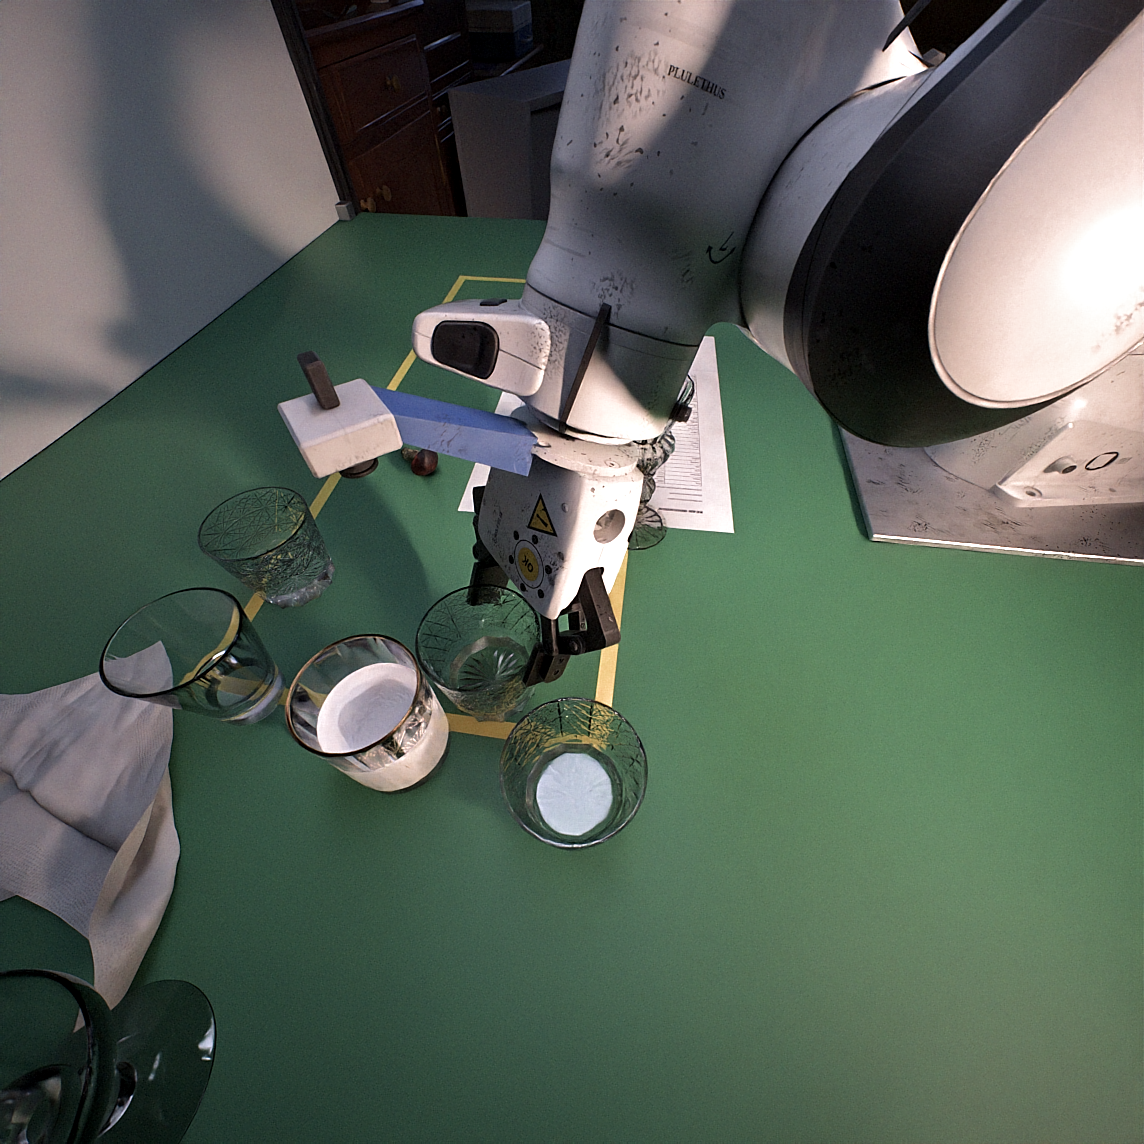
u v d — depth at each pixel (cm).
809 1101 26.4
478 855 33.3
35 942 31.1
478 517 35.8
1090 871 32.6
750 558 48.7
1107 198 10.9
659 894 31.8
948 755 36.9
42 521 53.0
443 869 32.8
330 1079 27.1
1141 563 47.0
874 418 15.5
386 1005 28.8
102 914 28.3
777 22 15.0
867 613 44.6
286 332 77.9
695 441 59.8
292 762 37.2
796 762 36.7
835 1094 26.6
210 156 77.6
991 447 50.8
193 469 57.9
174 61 71.6
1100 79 10.4
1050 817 34.4
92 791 34.1
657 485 55.1
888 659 41.8
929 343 12.8
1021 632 43.3
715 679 40.9
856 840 33.6
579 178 17.7
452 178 204.2
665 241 18.1
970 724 38.4
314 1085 27.0
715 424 61.8
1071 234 11.2
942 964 29.7
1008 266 11.5
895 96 14.3
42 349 59.3
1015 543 48.2
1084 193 10.9
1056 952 30.1
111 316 65.9
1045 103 10.6
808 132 18.3
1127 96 10.3
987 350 12.6
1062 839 33.6
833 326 14.1
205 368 71.5
